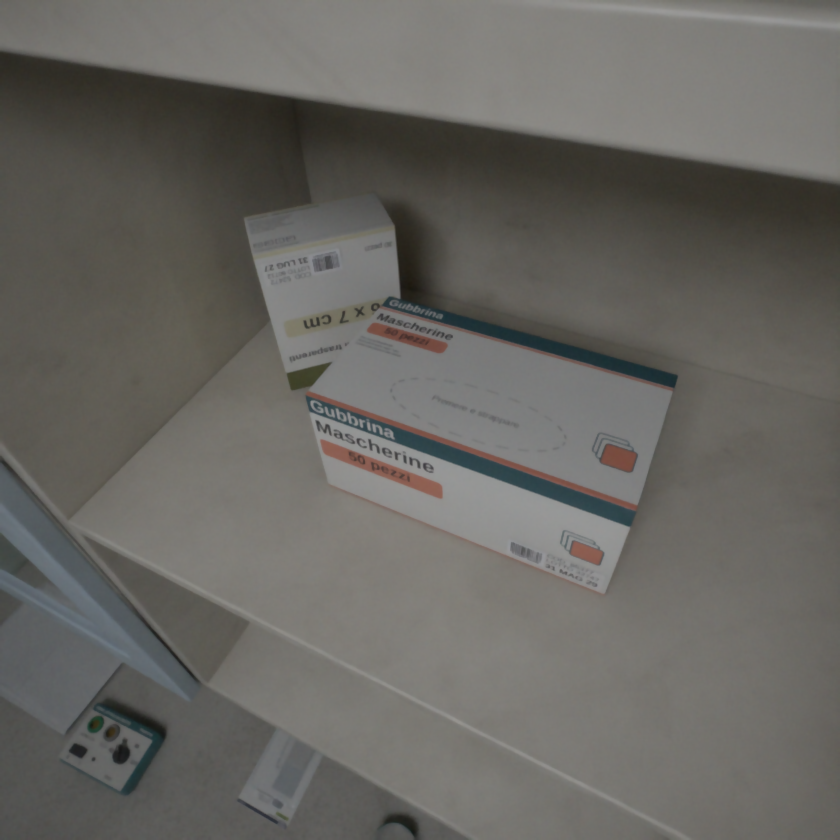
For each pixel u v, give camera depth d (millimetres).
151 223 390
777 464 407
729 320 437
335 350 458
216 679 630
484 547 373
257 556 377
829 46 66
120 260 378
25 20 116
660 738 299
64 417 375
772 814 276
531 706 311
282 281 403
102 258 366
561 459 308
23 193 313
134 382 418
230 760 1097
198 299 449
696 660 323
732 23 68
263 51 97
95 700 1177
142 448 440
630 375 347
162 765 1096
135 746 1082
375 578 363
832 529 373
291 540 383
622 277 452
